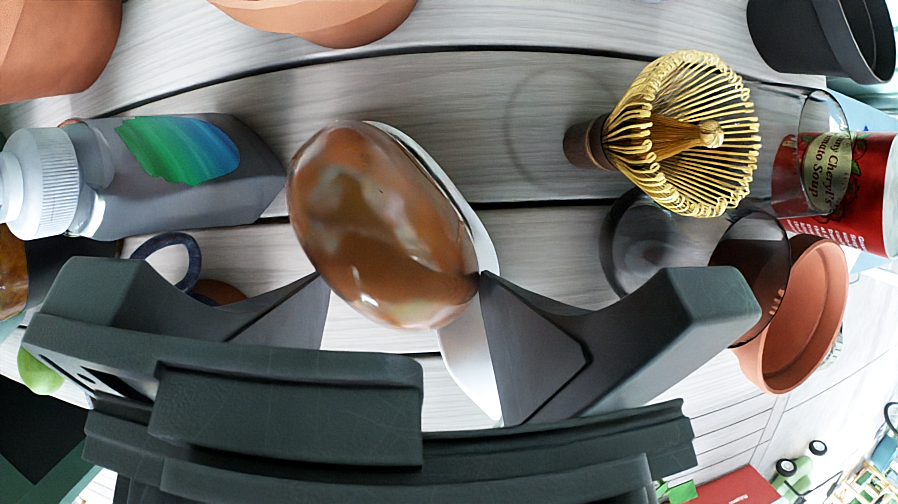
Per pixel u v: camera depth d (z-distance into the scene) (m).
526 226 0.218
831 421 1.450
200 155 0.137
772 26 0.162
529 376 0.099
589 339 0.069
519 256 0.222
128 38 0.180
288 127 0.202
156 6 0.177
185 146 0.131
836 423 1.467
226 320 0.064
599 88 0.202
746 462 1.421
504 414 0.122
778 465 1.413
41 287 0.129
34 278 0.121
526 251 0.222
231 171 0.153
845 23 0.097
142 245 0.150
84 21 0.136
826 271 0.155
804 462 1.361
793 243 0.145
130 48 0.182
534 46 0.199
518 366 0.109
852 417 1.489
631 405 0.072
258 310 0.081
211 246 0.216
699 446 1.344
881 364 1.401
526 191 0.214
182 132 0.135
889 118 0.497
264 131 0.202
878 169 0.111
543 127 0.206
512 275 0.225
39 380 0.185
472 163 0.210
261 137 0.203
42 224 0.061
